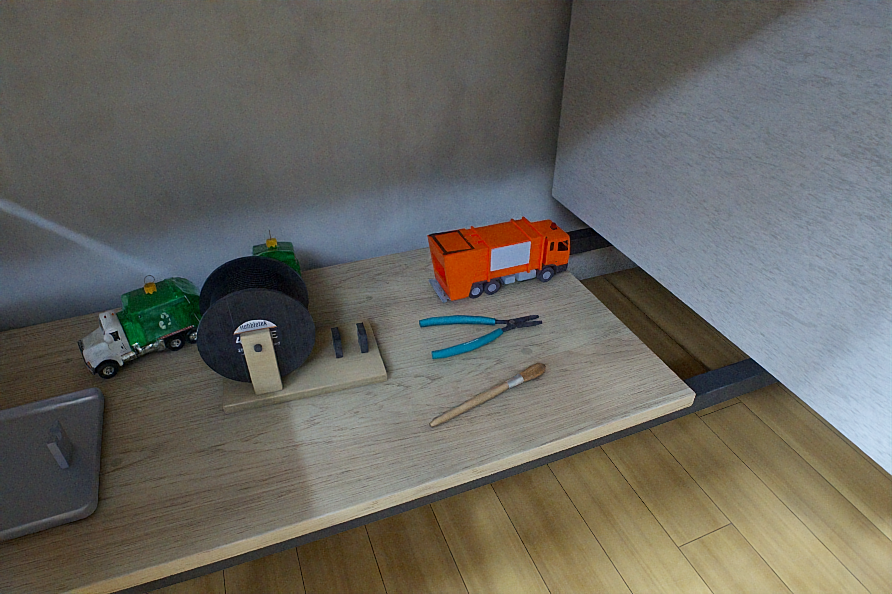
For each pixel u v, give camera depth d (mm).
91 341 641
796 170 485
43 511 502
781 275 523
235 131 742
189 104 703
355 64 753
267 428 595
